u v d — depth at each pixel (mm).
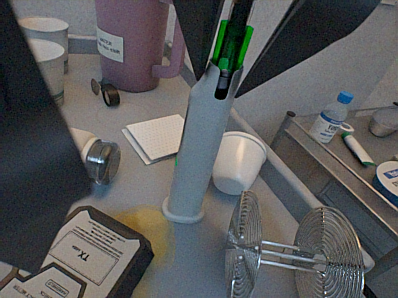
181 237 218
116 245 169
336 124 657
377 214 533
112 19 319
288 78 817
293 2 111
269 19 638
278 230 244
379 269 538
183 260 203
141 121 338
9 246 50
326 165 634
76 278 149
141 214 227
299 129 749
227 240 214
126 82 378
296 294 199
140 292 178
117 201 233
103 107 346
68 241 165
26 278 144
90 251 163
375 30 831
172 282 188
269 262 174
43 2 432
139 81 381
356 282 143
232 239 200
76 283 147
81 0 452
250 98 808
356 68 931
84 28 484
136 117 343
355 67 925
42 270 148
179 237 217
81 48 458
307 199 242
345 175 617
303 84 869
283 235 240
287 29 95
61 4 444
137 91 393
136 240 175
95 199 230
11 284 141
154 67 376
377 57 938
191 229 226
